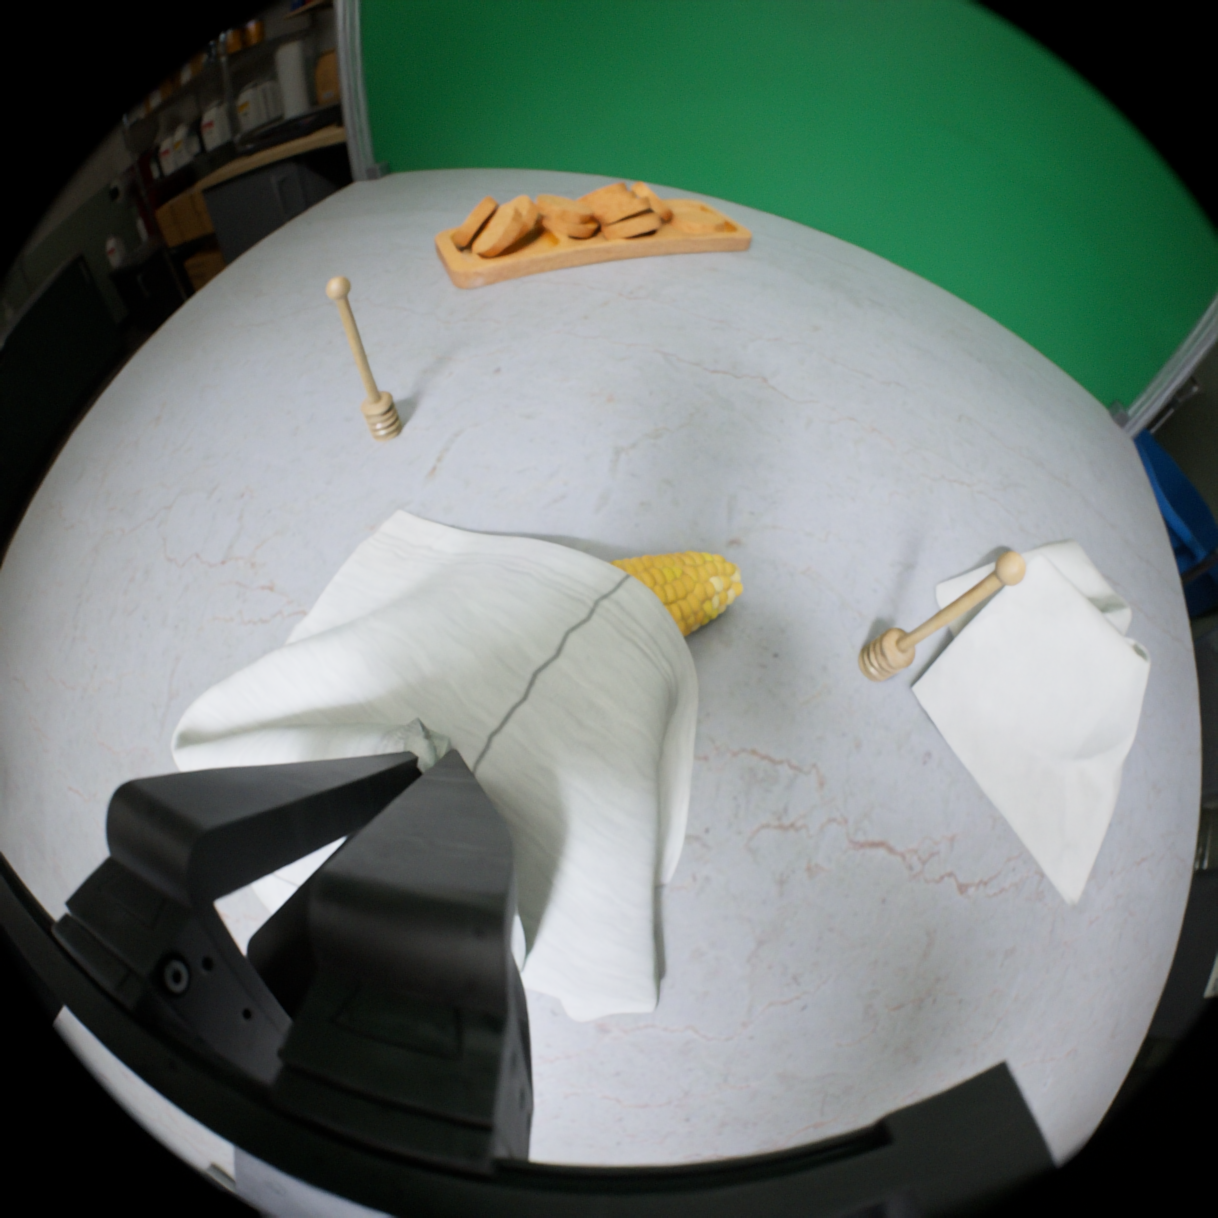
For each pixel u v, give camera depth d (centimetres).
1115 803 19.7
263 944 5.3
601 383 29.0
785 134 35.2
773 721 21.5
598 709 15.7
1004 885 18.5
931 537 26.8
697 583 19.9
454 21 23.5
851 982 16.6
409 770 9.1
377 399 23.6
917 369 34.6
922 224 38.6
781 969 17.0
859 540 26.0
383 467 25.2
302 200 71.4
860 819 19.9
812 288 37.9
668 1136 12.9
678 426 28.0
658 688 17.1
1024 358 41.7
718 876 18.6
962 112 21.6
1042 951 16.5
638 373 29.7
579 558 19.0
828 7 15.7
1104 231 22.4
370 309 31.7
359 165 45.5
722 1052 15.1
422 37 25.5
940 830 19.8
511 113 39.5
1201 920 17.3
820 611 24.0
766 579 24.4
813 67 25.0
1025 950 16.7
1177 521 41.3
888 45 17.8
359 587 21.8
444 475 25.2
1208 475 51.7
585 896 15.0
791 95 29.8
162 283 114.9
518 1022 5.5
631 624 17.4
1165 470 53.5
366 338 30.0
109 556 21.1
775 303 35.6
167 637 19.8
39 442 100.6
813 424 29.4
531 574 18.2
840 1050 15.0
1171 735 23.0
